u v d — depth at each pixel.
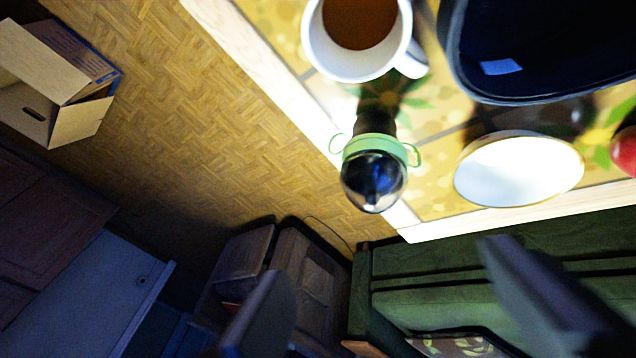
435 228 0.458
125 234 2.602
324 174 1.388
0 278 1.722
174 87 1.241
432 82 0.297
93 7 1.068
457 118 0.318
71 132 1.229
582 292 0.057
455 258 1.236
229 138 1.379
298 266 1.470
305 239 1.608
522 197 0.322
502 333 1.112
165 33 1.067
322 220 1.667
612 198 0.340
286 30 0.297
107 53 1.203
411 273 1.330
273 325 0.085
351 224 1.622
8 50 0.952
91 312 2.218
